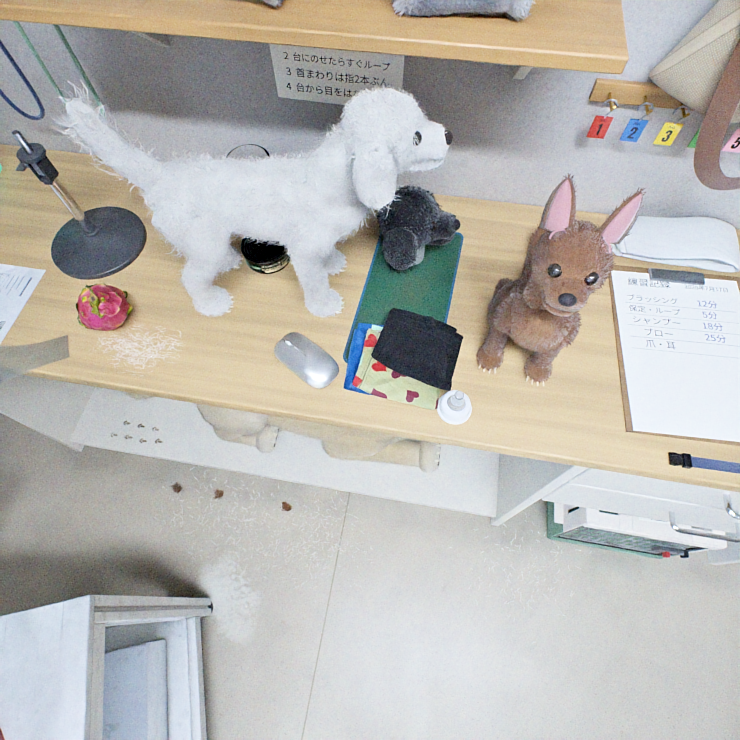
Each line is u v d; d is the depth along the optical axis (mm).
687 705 1121
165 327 781
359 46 507
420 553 1284
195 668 1052
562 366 738
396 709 1125
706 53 566
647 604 1220
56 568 1280
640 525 1040
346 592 1243
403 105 509
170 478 1389
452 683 1148
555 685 1143
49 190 933
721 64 559
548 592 1236
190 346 764
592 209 886
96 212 885
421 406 693
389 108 502
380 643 1188
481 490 1286
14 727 636
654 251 815
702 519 895
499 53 489
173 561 1284
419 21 507
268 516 1335
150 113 869
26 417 1203
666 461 666
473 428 693
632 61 652
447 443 702
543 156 806
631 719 1110
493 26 501
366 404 713
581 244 476
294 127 841
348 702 1133
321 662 1172
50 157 977
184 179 597
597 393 716
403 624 1207
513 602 1227
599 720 1110
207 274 695
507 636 1192
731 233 831
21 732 633
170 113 861
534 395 716
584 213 885
